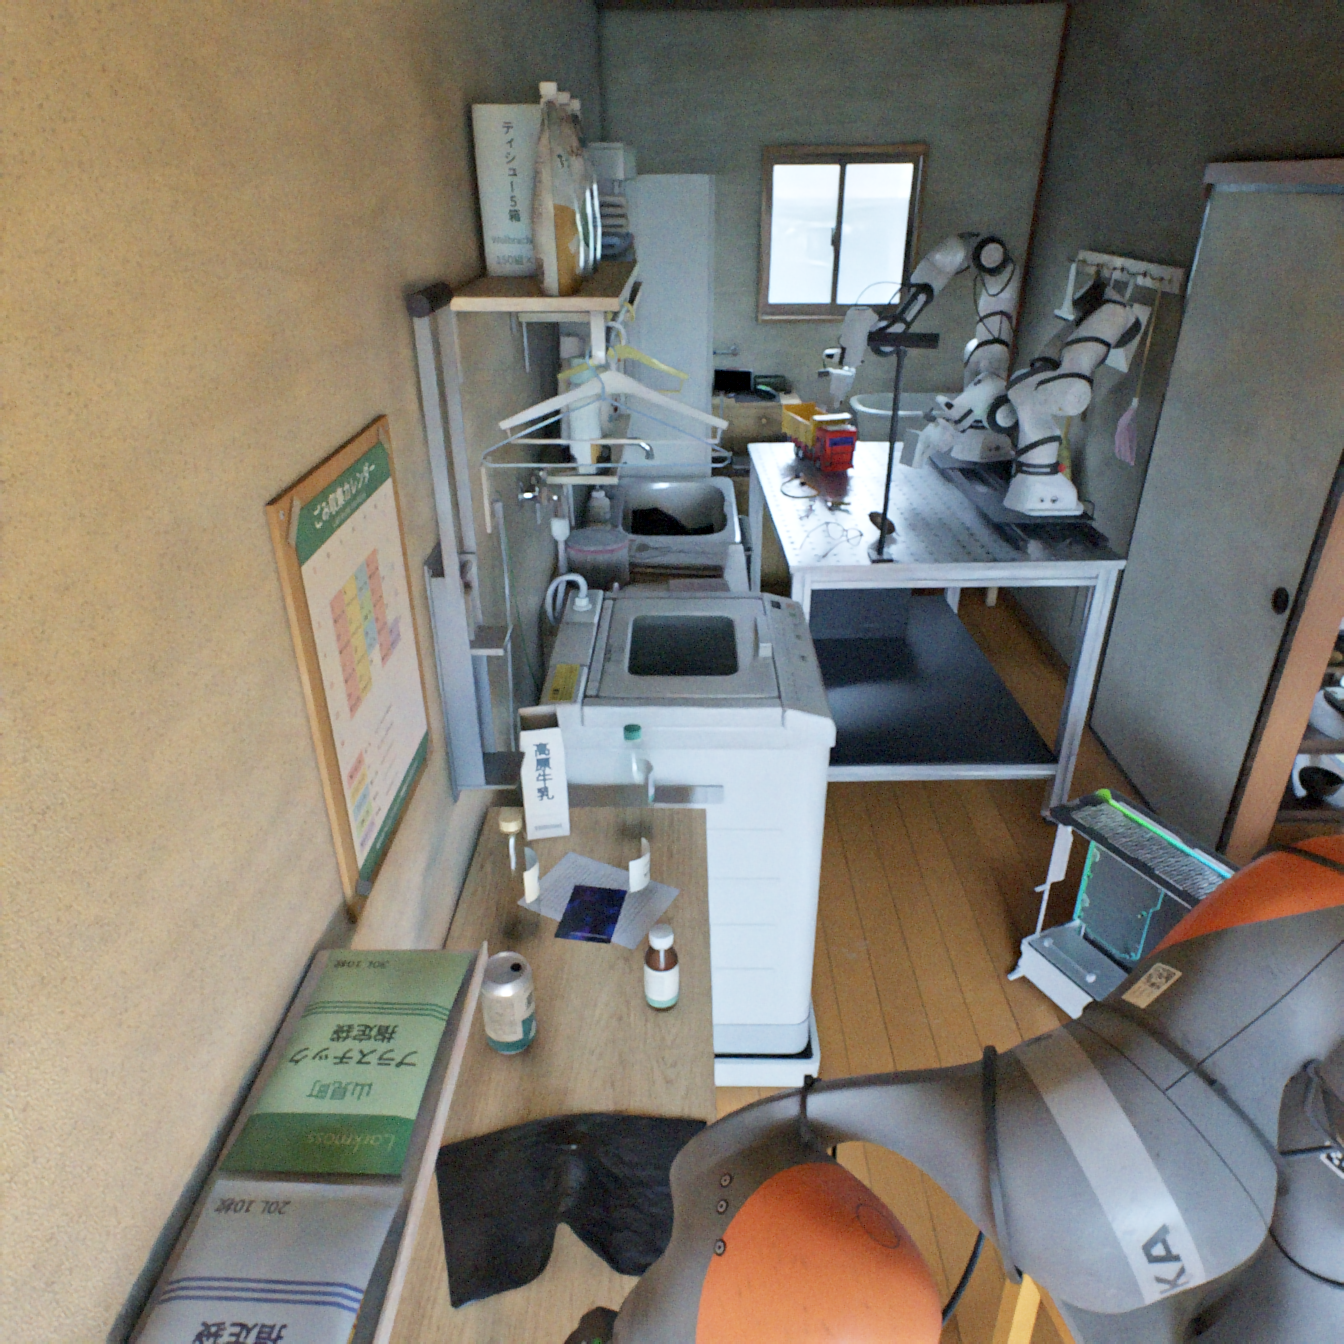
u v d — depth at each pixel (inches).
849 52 156.53
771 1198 21.65
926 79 158.11
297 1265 25.36
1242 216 102.55
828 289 174.96
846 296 174.25
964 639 144.43
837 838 116.47
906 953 99.37
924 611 153.74
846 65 157.32
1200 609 109.59
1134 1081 20.61
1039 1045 22.47
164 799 26.32
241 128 31.07
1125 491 132.46
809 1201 21.46
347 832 39.40
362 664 41.02
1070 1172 20.02
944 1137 21.88
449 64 58.10
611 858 63.15
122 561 24.38
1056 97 159.11
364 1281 25.17
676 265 130.73
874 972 97.02
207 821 28.64
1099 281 110.59
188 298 27.66
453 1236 40.74
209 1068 28.95
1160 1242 19.62
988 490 125.66
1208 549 108.02
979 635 167.60
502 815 53.48
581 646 78.03
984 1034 90.15
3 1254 20.57
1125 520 132.38
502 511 68.55
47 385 21.66
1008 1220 20.60
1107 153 139.66
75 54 22.88
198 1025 28.27
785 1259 20.53
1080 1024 22.50
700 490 140.64
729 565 110.58
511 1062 48.77
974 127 161.08
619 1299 38.70
